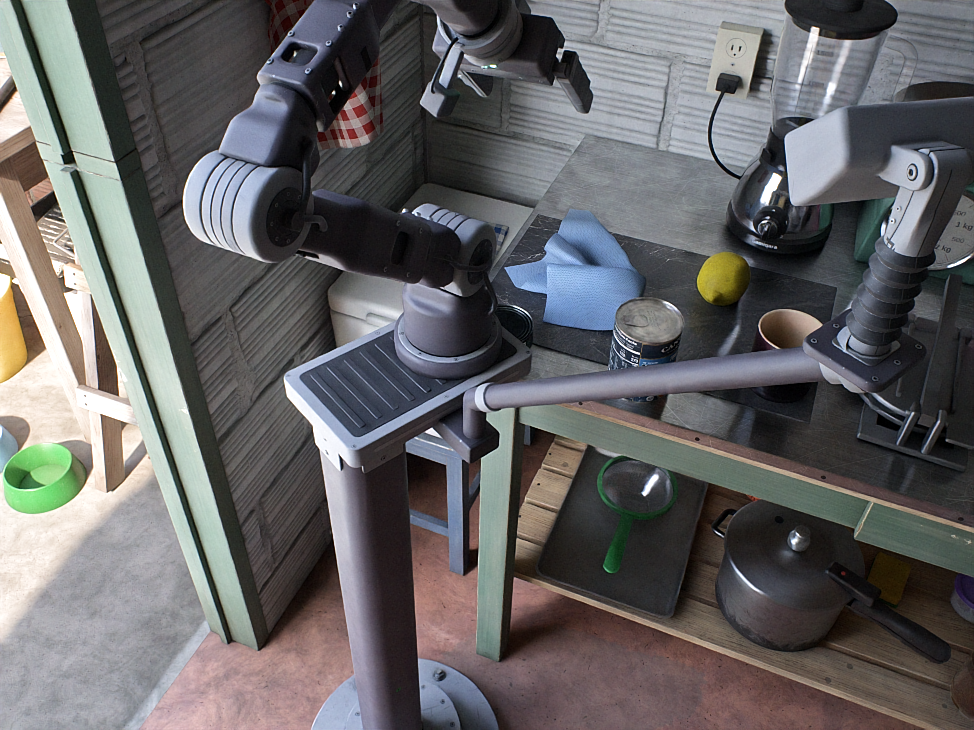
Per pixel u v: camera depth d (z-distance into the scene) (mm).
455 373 1008
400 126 1764
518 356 1050
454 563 1954
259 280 1435
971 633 1621
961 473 1108
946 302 1204
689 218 1517
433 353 1006
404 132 1801
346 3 675
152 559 1983
